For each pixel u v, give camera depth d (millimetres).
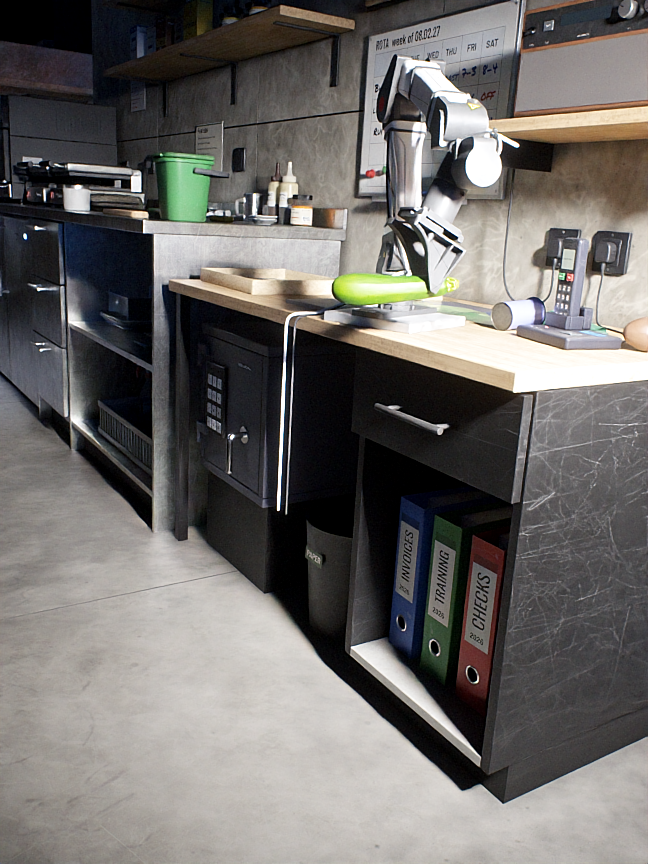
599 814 1334
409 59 1364
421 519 1509
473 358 1182
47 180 3938
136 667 1678
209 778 1365
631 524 1331
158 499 2347
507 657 1243
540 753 1366
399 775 1399
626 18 1361
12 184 3859
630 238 1604
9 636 1767
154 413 2272
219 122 3119
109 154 4064
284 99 2697
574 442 1198
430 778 1396
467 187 1194
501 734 1285
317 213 2564
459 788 1376
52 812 1269
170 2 3285
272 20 2270
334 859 1209
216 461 2157
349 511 1945
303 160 2631
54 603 1922
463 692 1454
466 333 1440
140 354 2416
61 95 8729
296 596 2027
